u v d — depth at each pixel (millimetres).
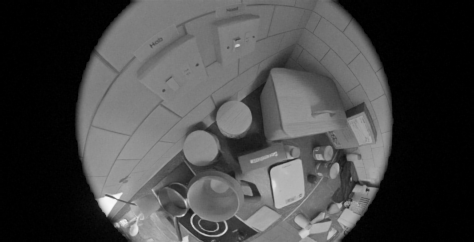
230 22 101
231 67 233
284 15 151
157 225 295
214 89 263
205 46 136
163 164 394
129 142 148
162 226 294
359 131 219
